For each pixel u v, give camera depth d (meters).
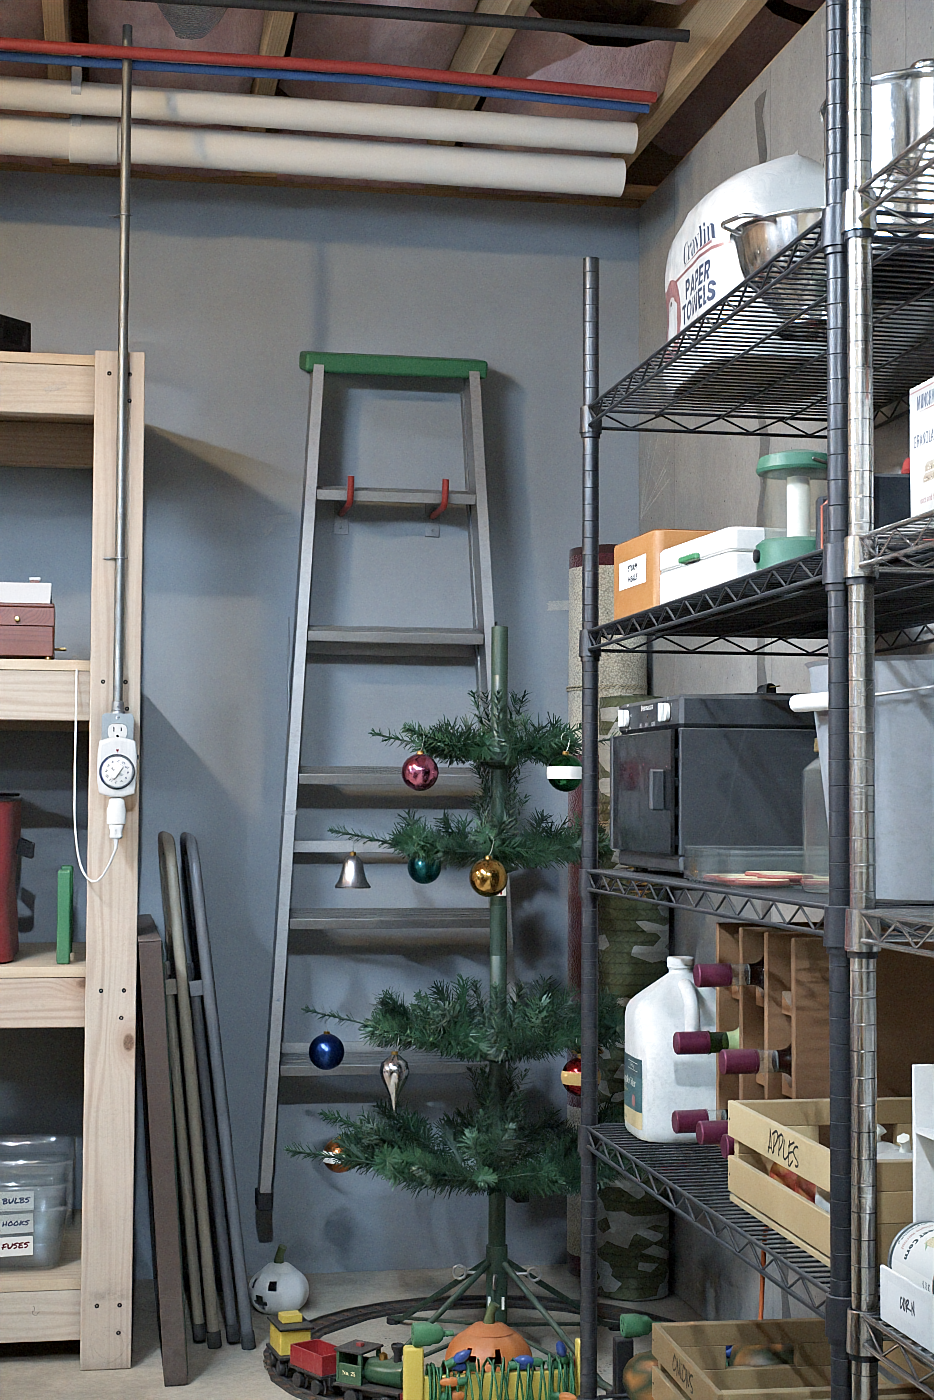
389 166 3.902
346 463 4.305
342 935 4.253
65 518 4.193
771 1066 2.579
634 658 4.218
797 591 2.409
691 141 4.420
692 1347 2.706
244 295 4.284
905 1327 1.800
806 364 2.685
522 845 3.459
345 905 4.258
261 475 4.271
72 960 3.676
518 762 3.628
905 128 2.152
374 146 3.896
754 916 3.593
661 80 3.965
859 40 1.944
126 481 3.566
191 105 3.742
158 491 4.230
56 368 3.592
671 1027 2.832
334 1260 4.217
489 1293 3.571
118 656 3.527
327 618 4.281
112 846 3.530
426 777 3.439
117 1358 3.489
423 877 3.826
